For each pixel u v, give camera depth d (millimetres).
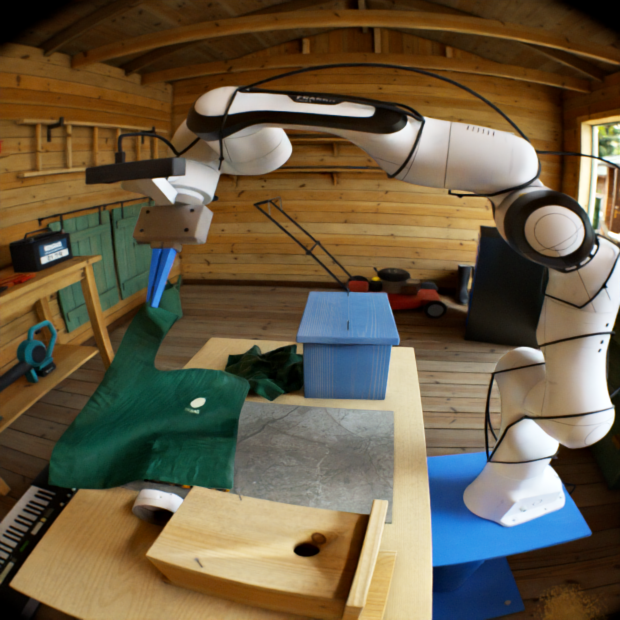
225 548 388
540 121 2694
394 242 3471
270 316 3069
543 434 594
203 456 679
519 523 632
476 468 813
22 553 823
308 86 2835
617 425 1256
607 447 1289
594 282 426
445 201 3222
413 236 3421
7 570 729
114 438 696
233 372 1029
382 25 1432
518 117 2716
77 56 1584
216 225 3588
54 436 1571
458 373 2214
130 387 597
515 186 422
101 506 564
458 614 777
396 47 2595
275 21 1455
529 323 2435
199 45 2261
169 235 500
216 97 391
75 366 1795
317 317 921
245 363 1020
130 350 547
